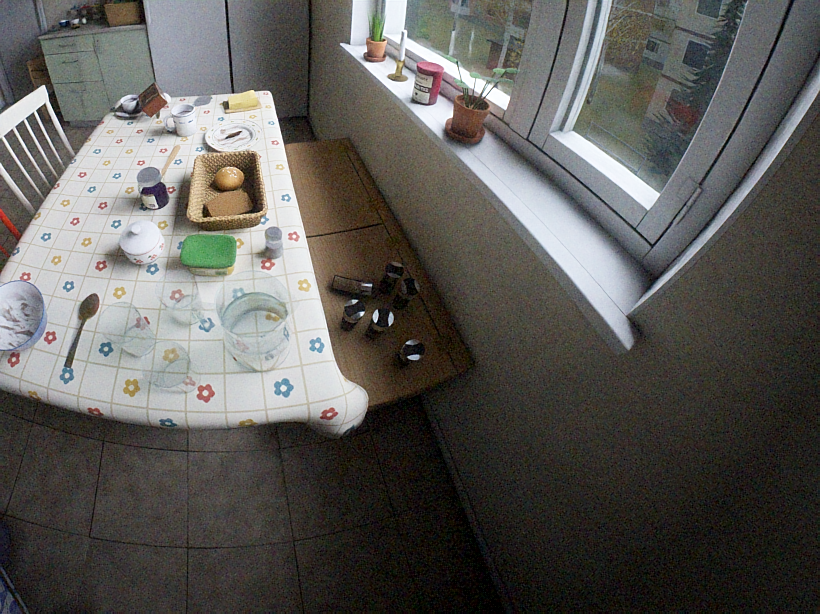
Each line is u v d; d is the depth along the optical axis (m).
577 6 0.373
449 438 0.362
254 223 0.584
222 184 0.687
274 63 2.177
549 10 0.439
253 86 2.226
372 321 0.515
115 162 0.786
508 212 0.397
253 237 0.569
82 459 0.294
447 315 0.557
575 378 0.170
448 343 0.481
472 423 0.322
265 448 0.447
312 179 1.138
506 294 0.393
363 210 0.967
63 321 0.329
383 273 0.649
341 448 0.435
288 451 0.437
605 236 0.274
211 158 0.749
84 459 0.296
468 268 0.526
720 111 0.120
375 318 0.510
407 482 0.290
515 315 0.352
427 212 0.727
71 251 0.479
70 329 0.319
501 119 0.602
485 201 0.506
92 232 0.539
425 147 0.752
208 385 0.278
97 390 0.230
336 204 1.004
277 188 0.707
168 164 0.788
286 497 0.290
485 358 0.384
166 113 1.077
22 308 0.313
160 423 0.212
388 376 0.435
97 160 0.786
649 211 0.209
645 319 0.118
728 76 0.110
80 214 0.582
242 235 0.574
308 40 2.146
